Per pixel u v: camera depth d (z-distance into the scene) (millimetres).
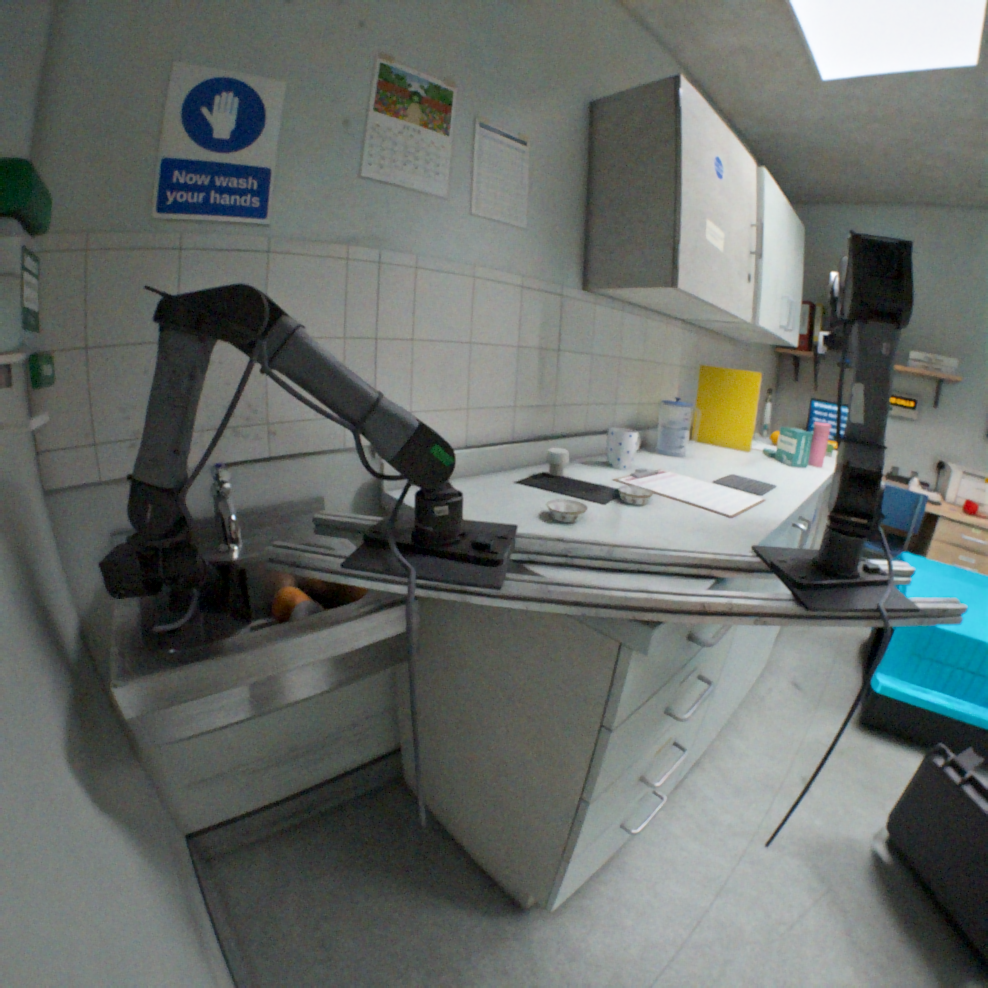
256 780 858
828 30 801
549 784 637
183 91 453
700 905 751
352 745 1034
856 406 460
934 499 1707
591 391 1305
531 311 1070
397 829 980
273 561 534
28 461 436
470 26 719
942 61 707
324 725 962
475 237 912
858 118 1228
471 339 974
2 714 231
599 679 530
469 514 786
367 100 657
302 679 502
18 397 406
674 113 846
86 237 443
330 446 821
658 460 1326
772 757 1194
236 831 838
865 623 438
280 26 501
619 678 508
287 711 885
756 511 884
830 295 689
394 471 891
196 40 430
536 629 607
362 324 798
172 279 553
